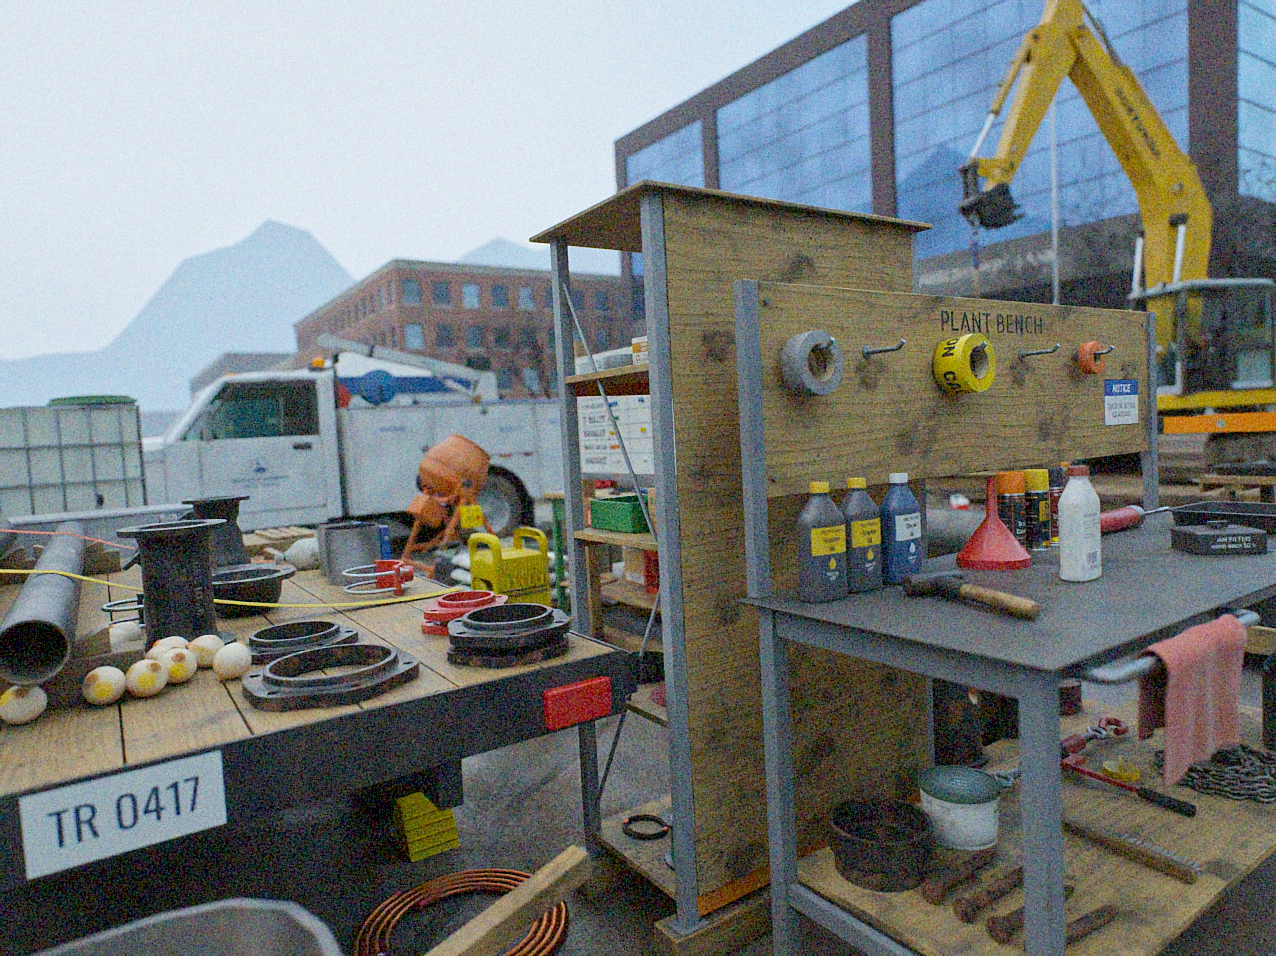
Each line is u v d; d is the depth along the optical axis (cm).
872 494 210.7
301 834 252.8
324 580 285.9
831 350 164.4
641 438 389.1
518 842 240.6
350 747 142.5
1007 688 118.9
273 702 145.6
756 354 160.6
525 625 170.1
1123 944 136.3
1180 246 1325.5
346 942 196.6
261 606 231.6
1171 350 1269.1
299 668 168.3
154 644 177.1
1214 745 128.0
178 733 136.8
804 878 162.3
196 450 744.8
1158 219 1357.9
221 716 144.4
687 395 176.1
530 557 346.9
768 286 163.5
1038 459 220.4
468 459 658.0
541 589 350.2
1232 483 424.4
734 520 184.2
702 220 177.6
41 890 228.0
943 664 127.7
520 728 161.1
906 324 188.1
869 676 211.2
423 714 149.8
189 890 223.8
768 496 164.4
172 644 175.6
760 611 161.3
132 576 320.1
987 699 270.6
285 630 198.4
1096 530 163.2
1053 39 1292.5
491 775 289.4
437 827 239.8
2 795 115.3
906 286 217.1
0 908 219.9
